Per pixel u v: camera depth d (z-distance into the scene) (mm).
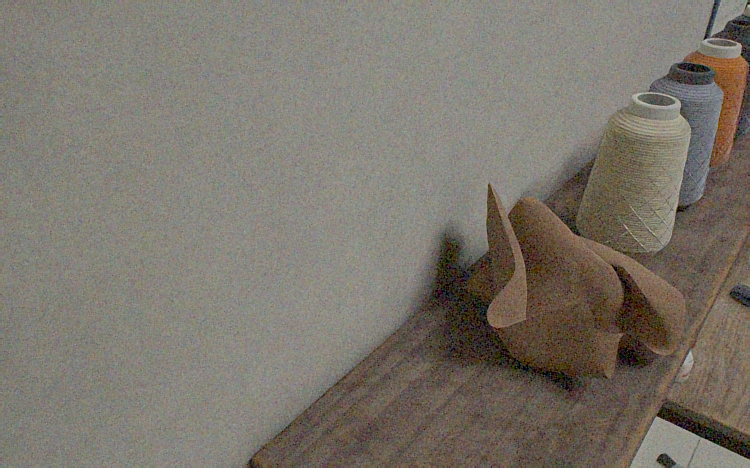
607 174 429
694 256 459
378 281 354
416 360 364
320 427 322
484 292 396
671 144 403
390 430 321
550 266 370
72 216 189
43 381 201
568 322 329
